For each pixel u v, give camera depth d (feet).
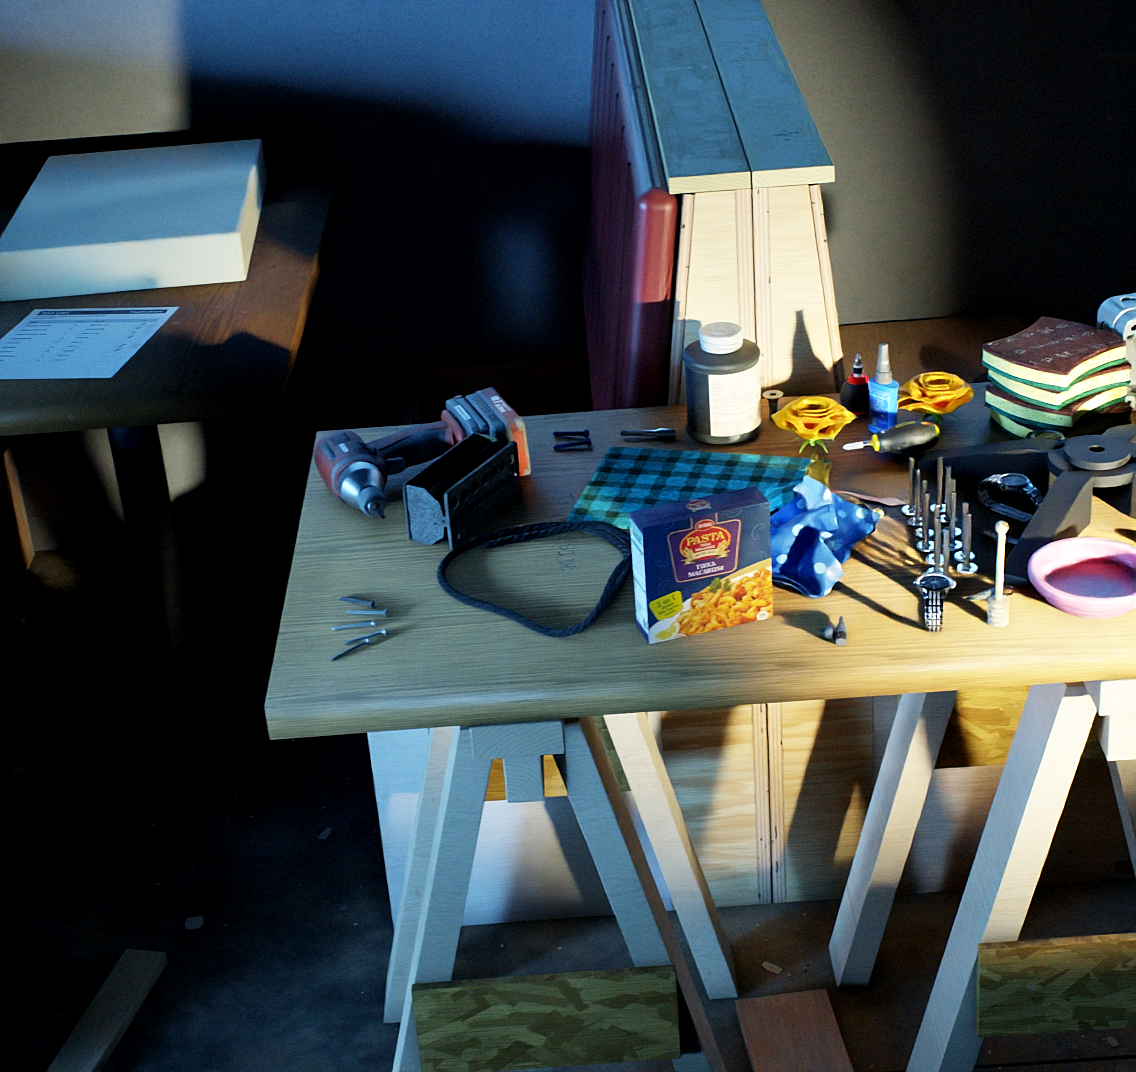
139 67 11.686
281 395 8.780
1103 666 6.444
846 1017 8.825
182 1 11.519
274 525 13.081
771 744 9.113
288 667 6.618
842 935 9.021
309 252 10.338
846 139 12.003
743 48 9.404
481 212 12.146
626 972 7.186
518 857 9.361
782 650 6.507
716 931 8.862
